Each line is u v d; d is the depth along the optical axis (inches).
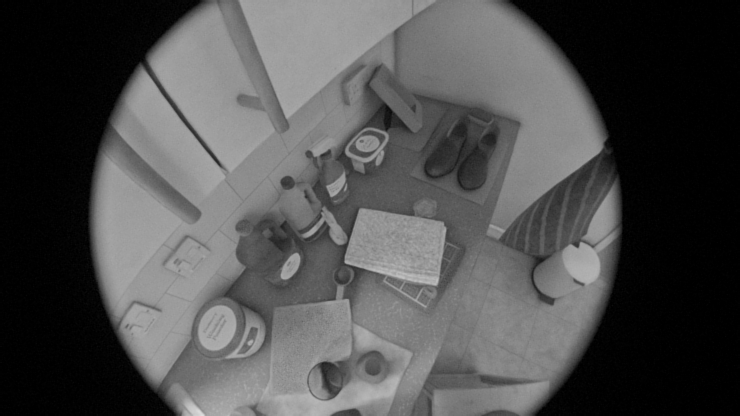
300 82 8.72
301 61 8.29
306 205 24.10
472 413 23.33
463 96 38.58
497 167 31.74
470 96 37.88
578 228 17.24
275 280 24.21
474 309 54.62
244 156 7.99
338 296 24.48
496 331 51.25
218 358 18.60
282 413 19.93
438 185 31.35
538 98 31.66
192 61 5.23
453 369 48.57
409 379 20.44
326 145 24.37
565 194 15.72
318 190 33.70
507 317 52.44
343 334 23.16
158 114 5.11
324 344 22.88
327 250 28.48
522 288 55.32
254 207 26.18
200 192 7.07
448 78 37.50
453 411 23.80
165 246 18.53
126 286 5.84
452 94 39.41
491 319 52.82
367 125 40.01
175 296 21.11
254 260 19.96
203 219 21.00
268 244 20.56
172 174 6.06
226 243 24.62
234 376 22.12
